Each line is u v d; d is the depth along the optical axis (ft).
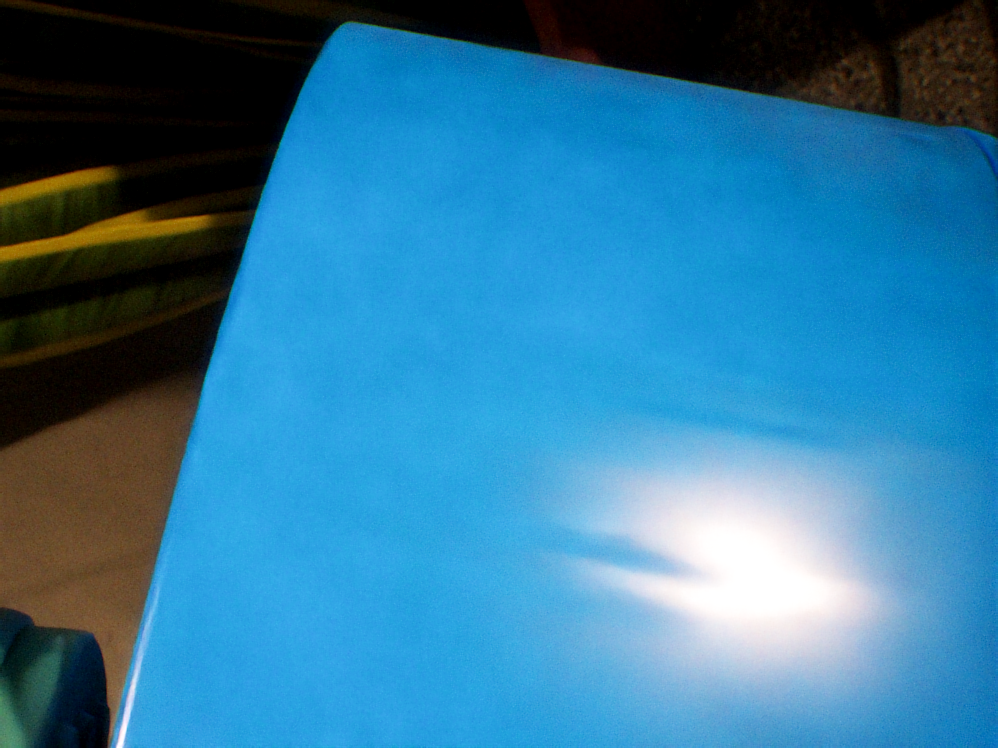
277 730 0.269
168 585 0.273
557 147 0.321
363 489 0.278
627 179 0.316
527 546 0.275
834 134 0.343
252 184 3.353
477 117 0.326
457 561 0.275
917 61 3.609
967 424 0.287
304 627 0.272
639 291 0.297
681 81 0.368
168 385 3.822
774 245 0.307
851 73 3.696
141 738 0.270
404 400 0.284
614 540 0.276
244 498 0.277
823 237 0.310
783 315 0.297
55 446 3.580
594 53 3.398
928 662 0.271
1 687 0.307
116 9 2.869
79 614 3.479
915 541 0.277
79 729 0.319
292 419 0.282
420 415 0.283
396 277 0.295
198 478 0.278
